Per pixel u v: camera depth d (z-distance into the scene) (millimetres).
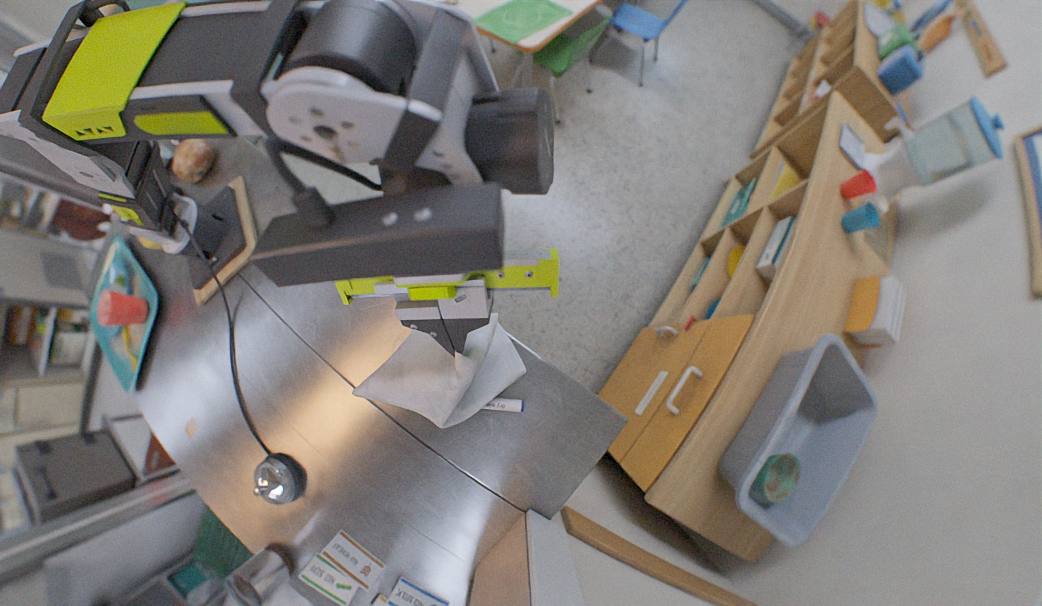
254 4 70
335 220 114
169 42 60
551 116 157
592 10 1385
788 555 470
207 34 66
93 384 1270
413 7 91
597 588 296
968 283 304
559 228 1324
